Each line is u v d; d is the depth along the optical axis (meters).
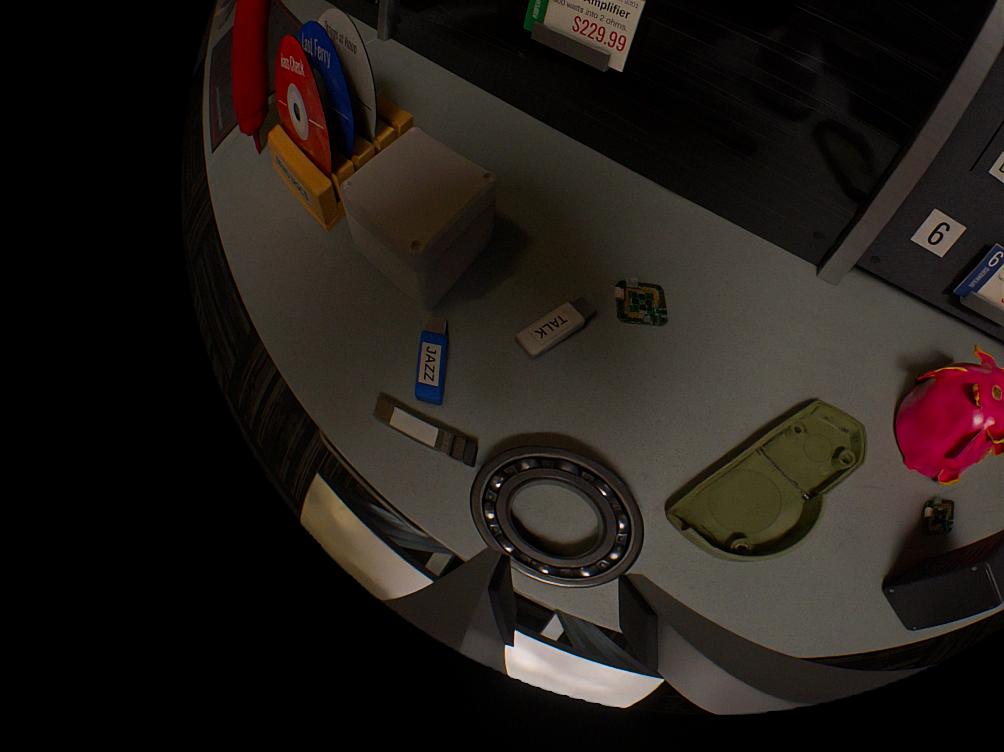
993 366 0.265
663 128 0.364
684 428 0.240
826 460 0.244
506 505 0.152
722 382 0.273
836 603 0.158
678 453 0.226
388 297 0.221
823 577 0.176
